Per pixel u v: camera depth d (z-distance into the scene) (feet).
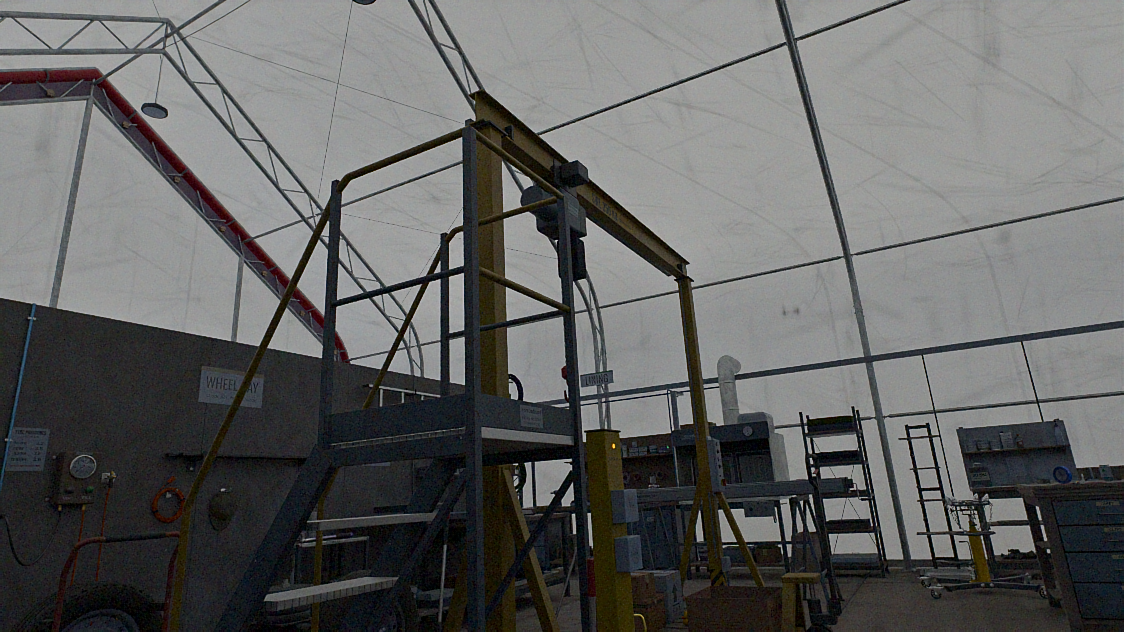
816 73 24.098
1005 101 23.265
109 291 30.361
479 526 5.946
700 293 31.299
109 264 30.587
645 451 29.114
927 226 26.673
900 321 26.859
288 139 32.004
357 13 26.661
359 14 26.670
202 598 14.136
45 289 28.106
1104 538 13.651
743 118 25.929
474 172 7.009
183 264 33.770
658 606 14.300
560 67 26.257
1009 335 24.864
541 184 8.446
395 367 40.446
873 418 26.151
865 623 15.728
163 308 32.420
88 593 10.402
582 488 7.773
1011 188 25.107
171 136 33.651
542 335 35.456
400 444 6.592
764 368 29.195
